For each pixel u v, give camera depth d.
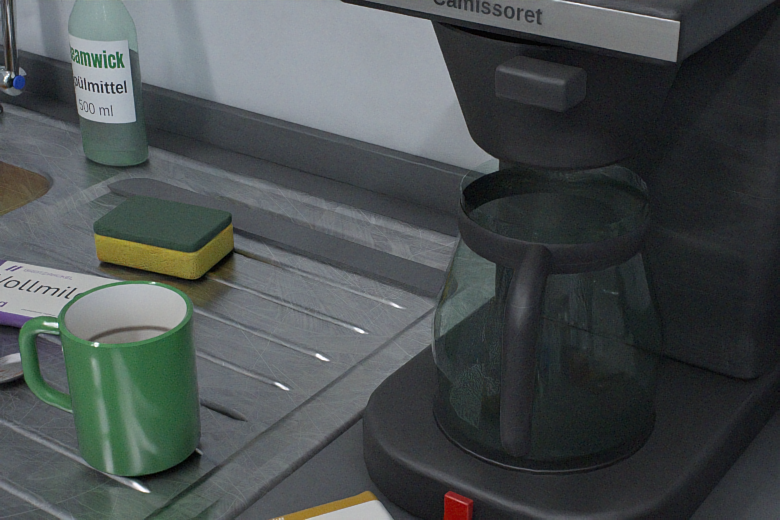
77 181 1.195
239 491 0.791
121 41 1.168
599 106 0.648
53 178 1.202
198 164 1.223
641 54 0.584
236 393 0.899
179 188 1.186
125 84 1.186
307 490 0.797
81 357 0.776
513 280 0.665
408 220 1.124
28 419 0.874
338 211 1.134
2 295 0.992
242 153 1.252
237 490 0.792
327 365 0.929
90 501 0.797
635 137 0.678
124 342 0.850
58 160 1.238
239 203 1.154
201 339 0.962
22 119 1.330
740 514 0.774
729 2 0.611
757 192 0.761
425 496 0.753
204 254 1.038
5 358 0.927
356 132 1.182
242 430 0.860
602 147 0.669
